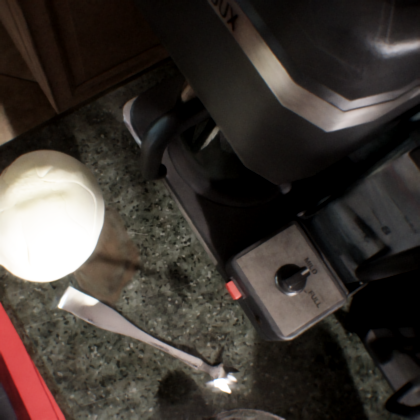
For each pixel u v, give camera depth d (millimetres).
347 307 482
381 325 439
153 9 272
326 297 412
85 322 465
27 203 384
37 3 936
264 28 184
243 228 456
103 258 478
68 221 392
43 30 1019
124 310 469
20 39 1203
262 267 414
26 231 383
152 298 473
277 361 467
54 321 463
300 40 168
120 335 464
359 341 476
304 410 459
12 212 383
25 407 1081
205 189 457
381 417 462
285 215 461
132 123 473
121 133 506
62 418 1101
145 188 496
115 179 496
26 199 385
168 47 284
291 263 416
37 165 394
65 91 1284
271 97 206
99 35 1144
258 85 211
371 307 484
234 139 270
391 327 420
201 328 470
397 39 146
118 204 491
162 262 481
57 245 390
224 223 456
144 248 483
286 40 175
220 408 455
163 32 278
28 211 382
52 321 463
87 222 406
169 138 336
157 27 282
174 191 462
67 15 1024
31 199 385
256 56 198
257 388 461
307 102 189
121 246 482
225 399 457
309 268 416
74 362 456
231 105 248
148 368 459
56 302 467
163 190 496
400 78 168
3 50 1510
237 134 262
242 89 227
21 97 1480
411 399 451
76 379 453
